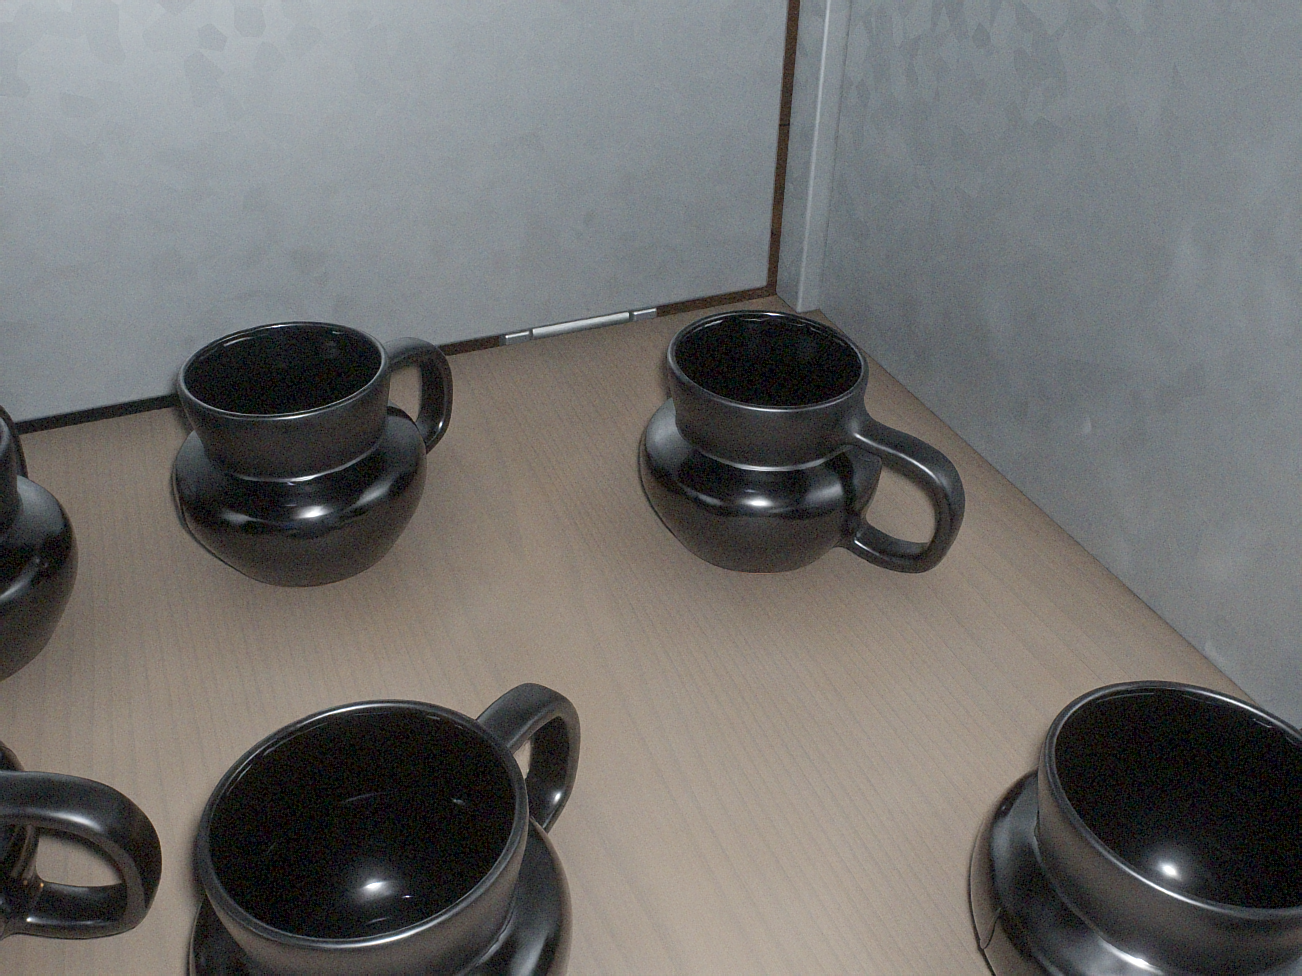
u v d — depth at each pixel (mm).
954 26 571
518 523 579
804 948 399
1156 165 476
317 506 500
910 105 617
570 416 654
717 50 668
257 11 570
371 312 675
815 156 691
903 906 412
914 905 413
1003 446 606
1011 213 562
